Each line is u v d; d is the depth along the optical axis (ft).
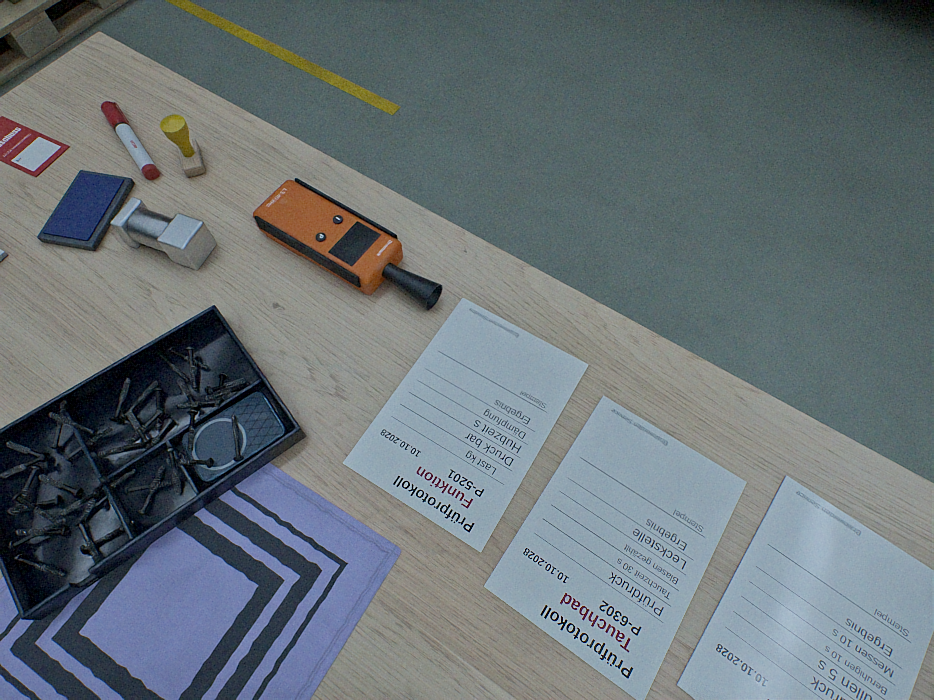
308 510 1.693
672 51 7.096
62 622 1.554
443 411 1.834
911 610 1.593
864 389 5.111
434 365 1.905
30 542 1.614
